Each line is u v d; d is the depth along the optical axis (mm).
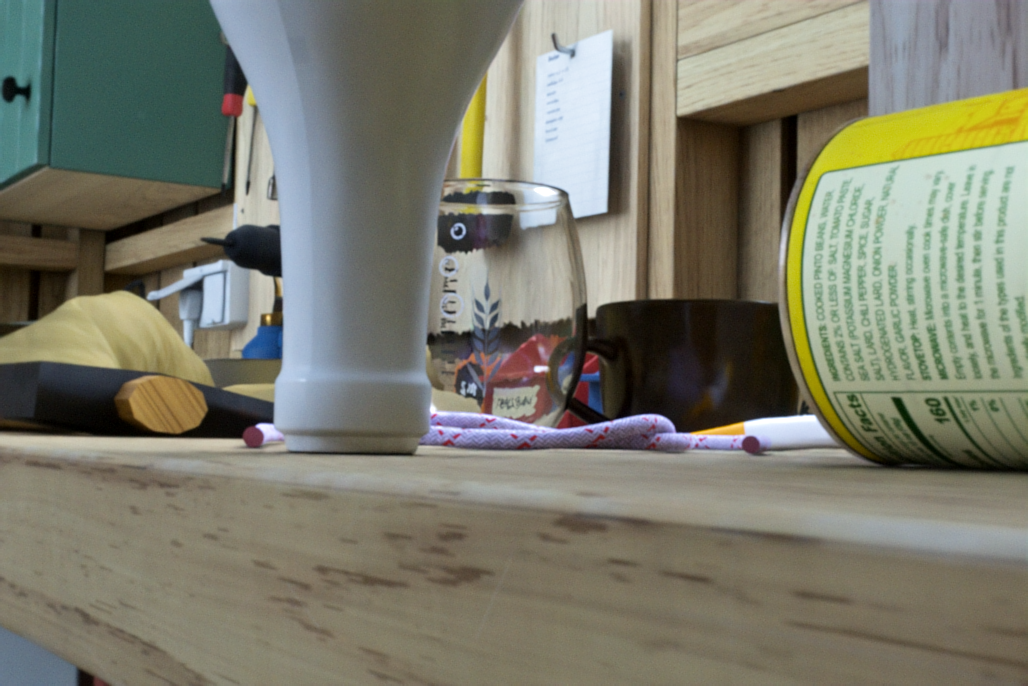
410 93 290
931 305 251
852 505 122
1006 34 397
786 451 526
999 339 242
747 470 234
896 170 263
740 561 116
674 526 123
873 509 116
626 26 1128
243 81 1736
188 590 221
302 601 186
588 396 877
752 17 1024
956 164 253
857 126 287
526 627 141
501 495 148
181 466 228
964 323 247
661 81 1107
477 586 150
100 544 260
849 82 974
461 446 385
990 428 256
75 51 1745
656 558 125
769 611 113
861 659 104
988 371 247
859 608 105
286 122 294
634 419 395
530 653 141
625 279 1112
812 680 108
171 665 225
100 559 259
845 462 327
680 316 607
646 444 400
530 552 142
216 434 526
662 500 128
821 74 962
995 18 401
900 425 270
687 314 606
